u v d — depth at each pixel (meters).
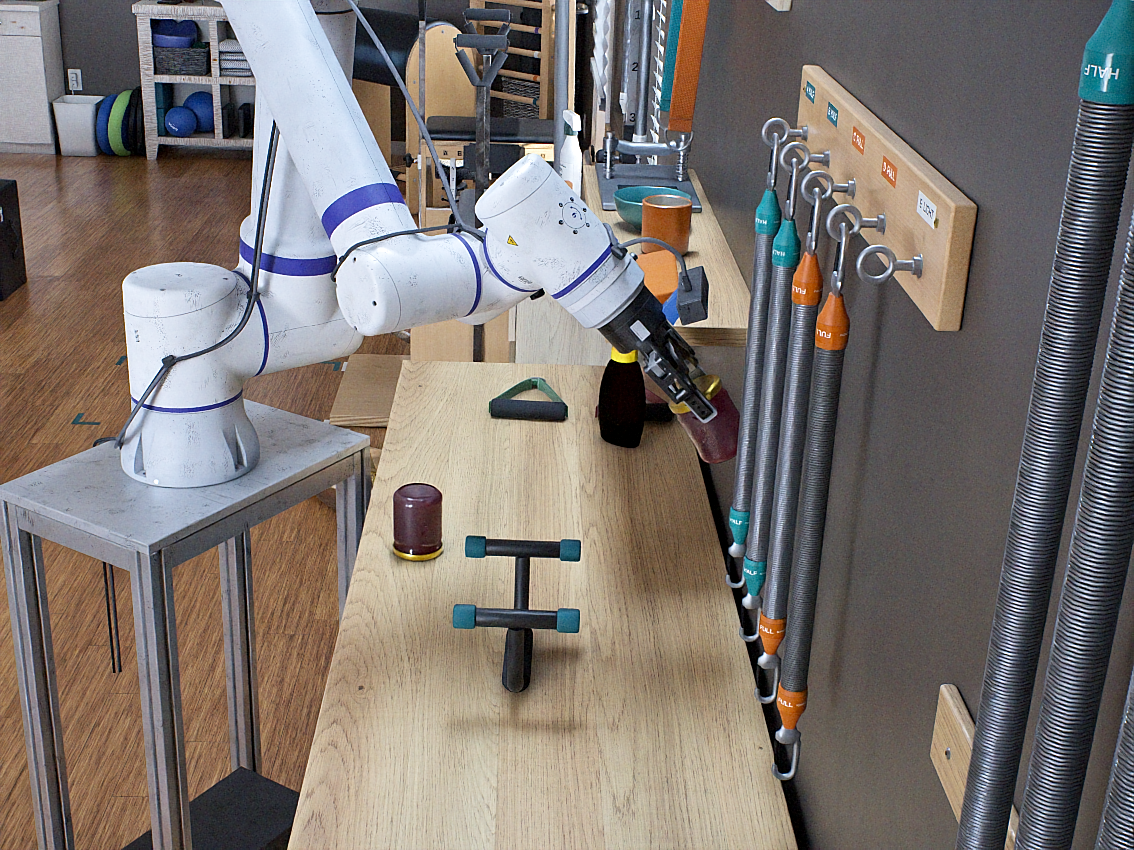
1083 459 0.806
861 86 1.362
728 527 2.138
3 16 7.803
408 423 2.467
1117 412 0.626
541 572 2.000
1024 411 0.902
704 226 2.306
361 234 1.679
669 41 2.483
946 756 0.998
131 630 3.523
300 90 1.724
